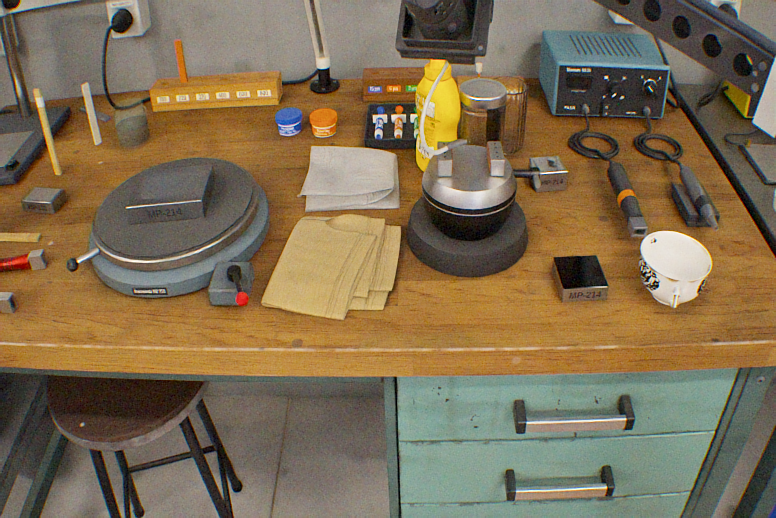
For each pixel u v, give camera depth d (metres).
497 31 1.294
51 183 1.085
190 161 1.003
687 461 0.924
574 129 1.158
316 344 0.779
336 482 1.666
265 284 0.862
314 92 1.294
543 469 0.932
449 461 0.924
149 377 0.850
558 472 0.935
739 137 1.141
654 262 0.844
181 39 1.313
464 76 1.263
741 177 1.036
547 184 1.000
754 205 0.976
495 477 0.943
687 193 0.984
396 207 0.981
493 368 0.781
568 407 0.860
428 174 0.861
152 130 1.209
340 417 1.824
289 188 1.034
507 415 0.870
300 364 0.785
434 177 0.851
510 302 0.823
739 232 0.921
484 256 0.849
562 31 1.243
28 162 1.125
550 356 0.769
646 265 0.788
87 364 0.800
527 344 0.768
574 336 0.775
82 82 1.362
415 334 0.787
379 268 0.866
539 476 0.941
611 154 1.079
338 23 1.294
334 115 1.148
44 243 0.950
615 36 1.228
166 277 0.831
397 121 1.151
